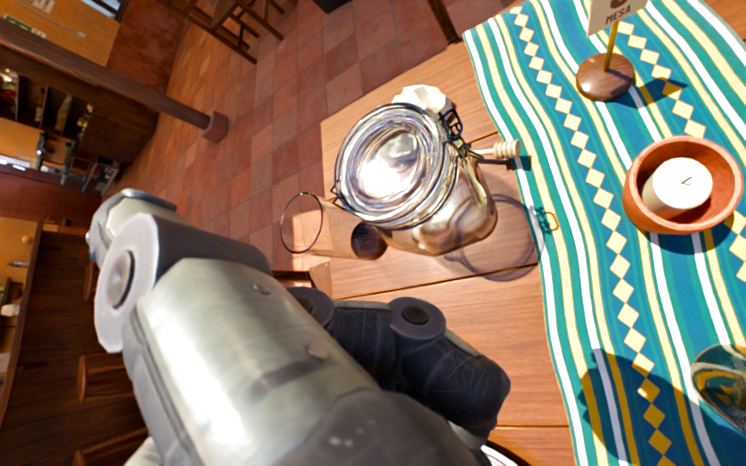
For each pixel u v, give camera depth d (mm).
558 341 257
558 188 281
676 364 201
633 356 221
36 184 4941
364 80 1543
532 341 271
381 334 53
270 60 2219
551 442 242
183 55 3997
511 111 322
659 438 196
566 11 298
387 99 433
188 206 2605
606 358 232
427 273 347
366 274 396
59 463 1555
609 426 219
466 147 193
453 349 51
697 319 199
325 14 1906
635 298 229
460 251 329
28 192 4802
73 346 1819
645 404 208
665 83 237
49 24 2810
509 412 269
